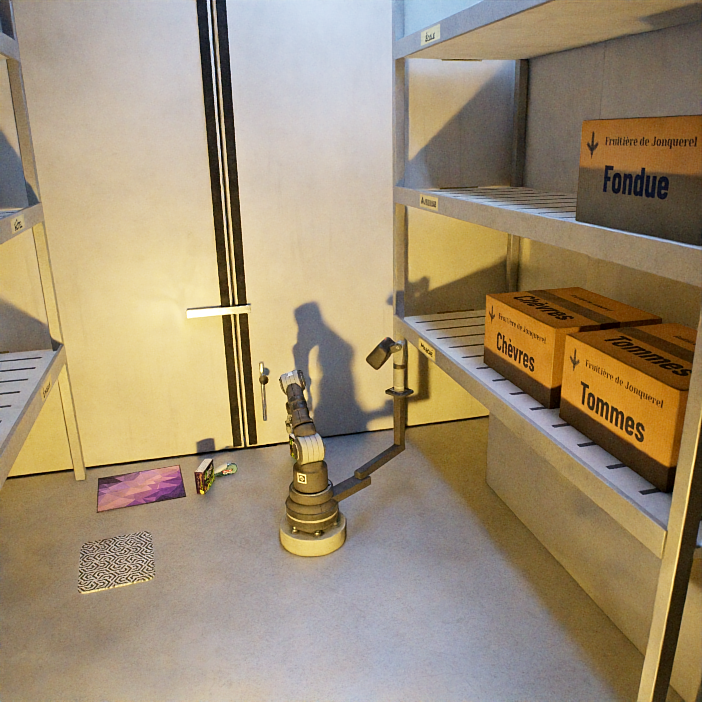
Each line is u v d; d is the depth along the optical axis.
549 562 1.540
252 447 2.169
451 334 1.904
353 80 1.895
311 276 2.041
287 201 1.953
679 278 0.832
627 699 1.150
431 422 2.308
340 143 1.940
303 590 1.467
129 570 1.540
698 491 0.863
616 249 0.953
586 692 1.169
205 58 1.774
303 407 1.615
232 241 1.948
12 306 1.847
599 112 1.635
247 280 1.994
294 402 1.625
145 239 1.884
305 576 1.514
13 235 1.404
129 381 1.996
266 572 1.531
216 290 1.980
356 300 2.101
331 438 2.222
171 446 2.093
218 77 1.804
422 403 2.275
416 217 2.068
